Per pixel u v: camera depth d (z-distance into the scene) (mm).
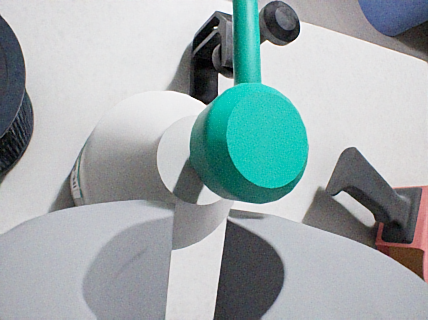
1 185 233
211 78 309
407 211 345
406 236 335
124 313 66
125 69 285
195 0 323
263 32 205
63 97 260
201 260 290
